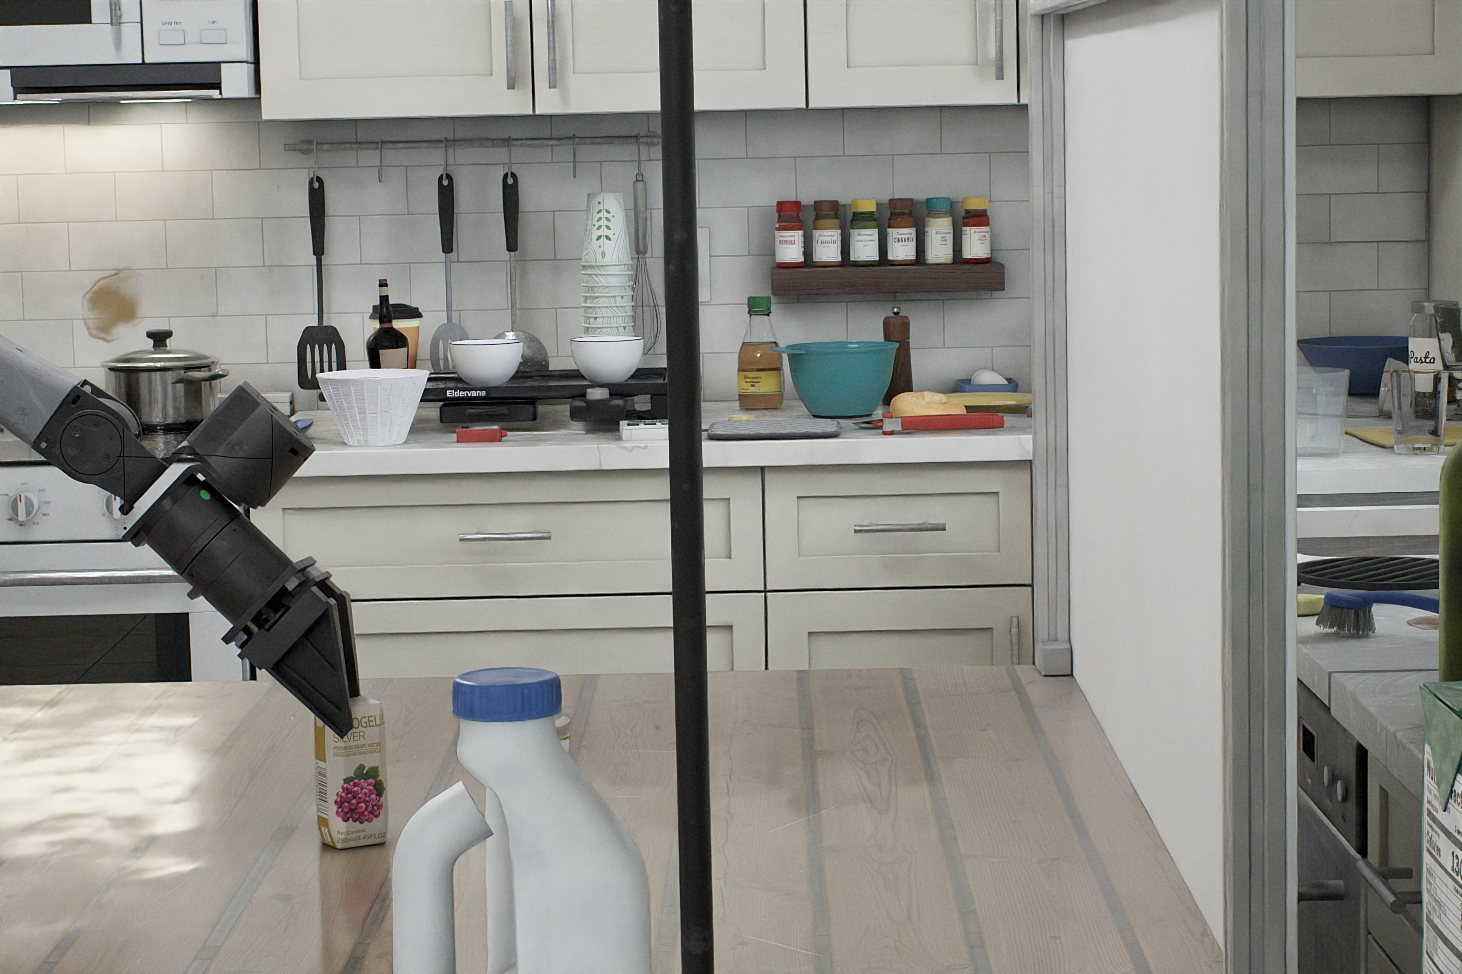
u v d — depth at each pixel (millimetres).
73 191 5125
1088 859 2243
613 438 4632
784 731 2720
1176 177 2140
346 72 4802
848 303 5153
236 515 2318
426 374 4608
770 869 2234
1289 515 1715
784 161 5127
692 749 1765
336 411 4599
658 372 4997
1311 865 2920
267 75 4795
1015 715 2768
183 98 5016
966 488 4587
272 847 2334
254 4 4819
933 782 2505
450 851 1238
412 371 4685
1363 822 2688
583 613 4604
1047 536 2966
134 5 4708
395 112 4802
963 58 4806
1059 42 2914
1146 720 2378
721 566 4598
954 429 4592
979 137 5125
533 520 4596
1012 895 2147
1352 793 2701
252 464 2297
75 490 4533
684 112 1726
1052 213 2937
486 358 4820
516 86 4799
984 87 4804
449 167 5125
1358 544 3679
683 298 1736
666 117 1727
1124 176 2448
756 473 4583
